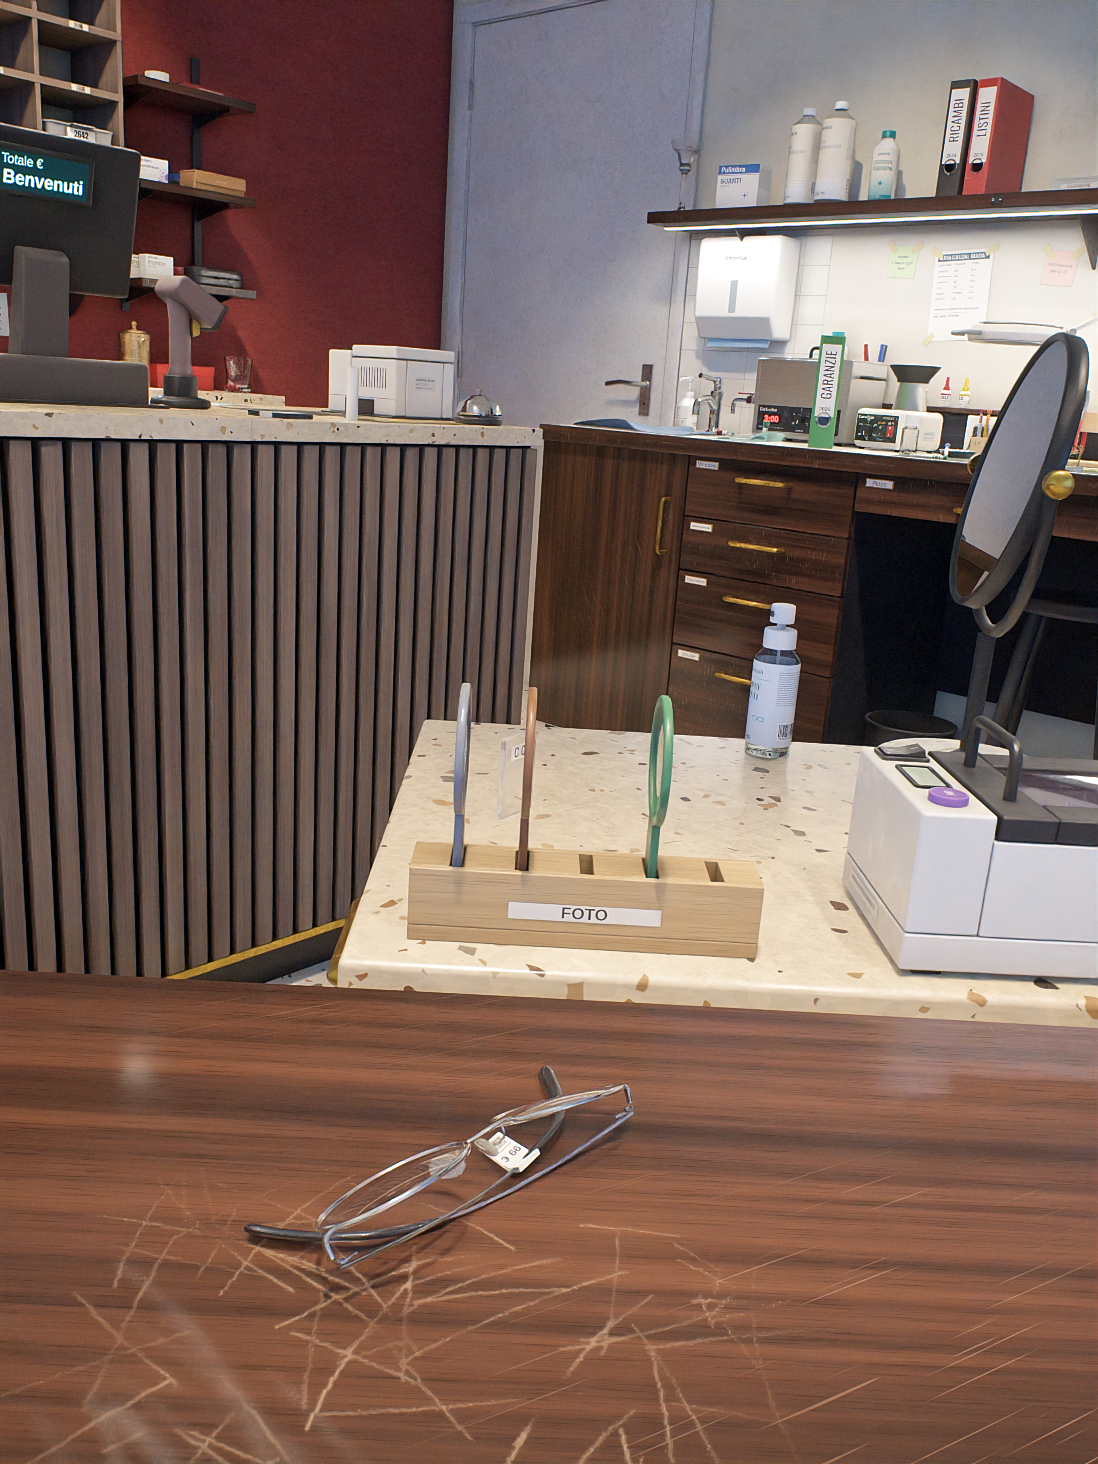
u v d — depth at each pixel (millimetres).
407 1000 488
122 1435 282
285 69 3596
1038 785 622
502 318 4055
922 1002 547
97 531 1623
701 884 558
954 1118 432
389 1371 305
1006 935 555
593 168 3710
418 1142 398
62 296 1760
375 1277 337
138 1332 312
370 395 2197
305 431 1800
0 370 1715
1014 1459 292
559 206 3821
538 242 3900
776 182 3308
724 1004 546
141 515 1644
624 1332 323
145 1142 388
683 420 3533
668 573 3041
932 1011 548
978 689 816
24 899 1669
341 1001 484
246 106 3310
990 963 558
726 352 3484
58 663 1606
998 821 543
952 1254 362
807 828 750
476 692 2201
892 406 3084
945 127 2772
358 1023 468
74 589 1609
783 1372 313
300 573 1865
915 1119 430
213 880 1873
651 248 3615
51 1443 279
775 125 3283
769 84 3276
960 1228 374
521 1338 319
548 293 3906
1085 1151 418
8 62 2936
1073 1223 380
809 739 2843
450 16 3980
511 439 2114
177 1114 404
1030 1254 364
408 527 1994
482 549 2129
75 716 1662
